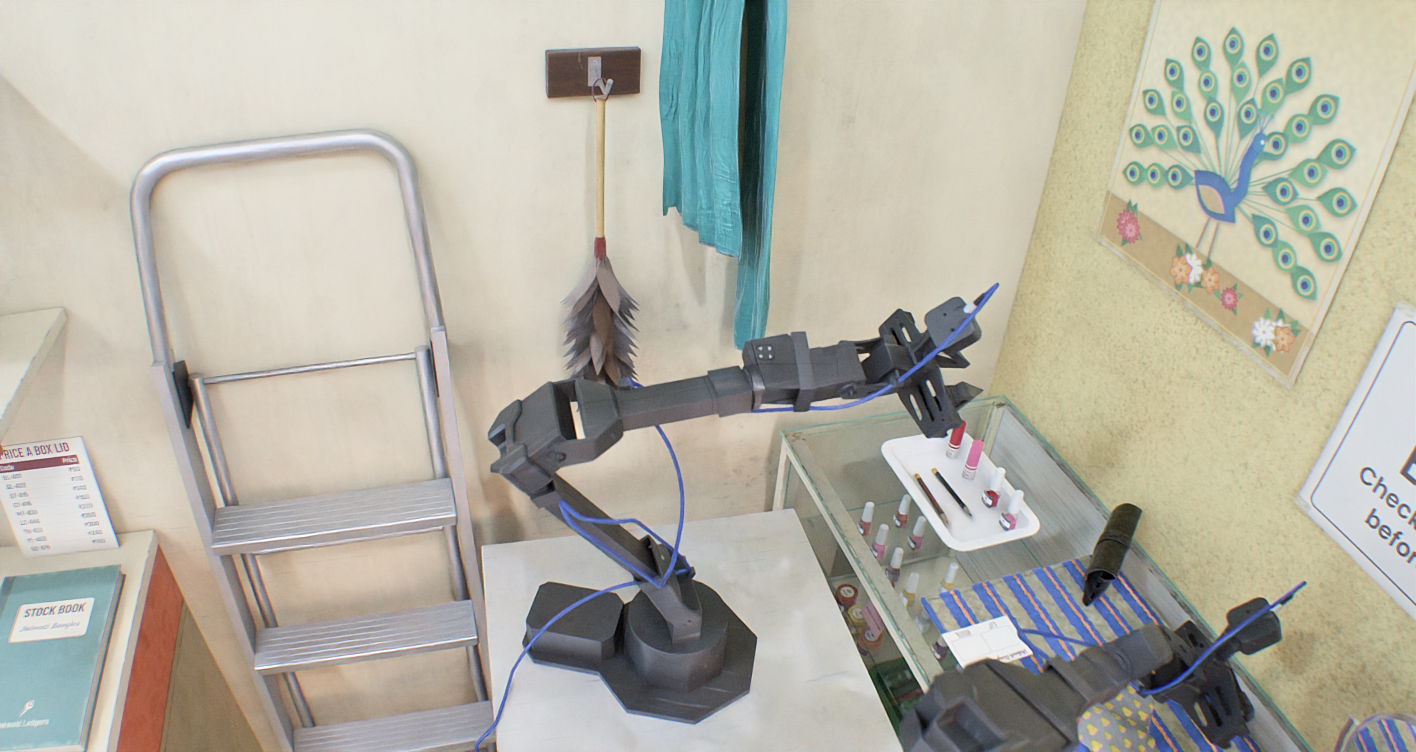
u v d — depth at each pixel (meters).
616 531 0.948
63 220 0.945
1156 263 1.169
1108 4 1.179
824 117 1.209
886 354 0.894
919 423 0.941
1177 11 1.049
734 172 1.070
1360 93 0.811
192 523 1.257
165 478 1.197
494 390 1.298
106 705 0.966
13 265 0.949
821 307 1.400
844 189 1.287
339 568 1.399
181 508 1.235
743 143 1.195
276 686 1.329
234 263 1.058
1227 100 0.998
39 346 0.922
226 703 1.437
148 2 0.849
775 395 0.877
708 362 1.393
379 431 1.274
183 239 1.017
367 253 1.114
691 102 1.093
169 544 1.264
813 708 1.042
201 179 0.984
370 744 1.380
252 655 1.237
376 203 1.080
